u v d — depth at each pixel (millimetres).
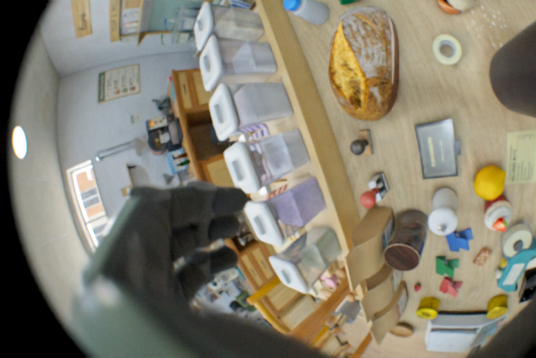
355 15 260
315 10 327
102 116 1380
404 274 417
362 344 503
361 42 258
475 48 194
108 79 1419
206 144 2520
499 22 136
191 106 1847
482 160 242
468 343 186
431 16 225
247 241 2117
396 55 280
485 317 198
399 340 1602
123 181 1550
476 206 262
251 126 440
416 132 311
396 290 370
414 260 264
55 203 540
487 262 243
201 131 2491
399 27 275
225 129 388
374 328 311
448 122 264
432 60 260
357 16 257
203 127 2523
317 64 426
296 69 404
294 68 400
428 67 270
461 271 295
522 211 181
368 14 251
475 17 168
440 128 277
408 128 333
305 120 391
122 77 1598
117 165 1516
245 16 426
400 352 1646
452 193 279
